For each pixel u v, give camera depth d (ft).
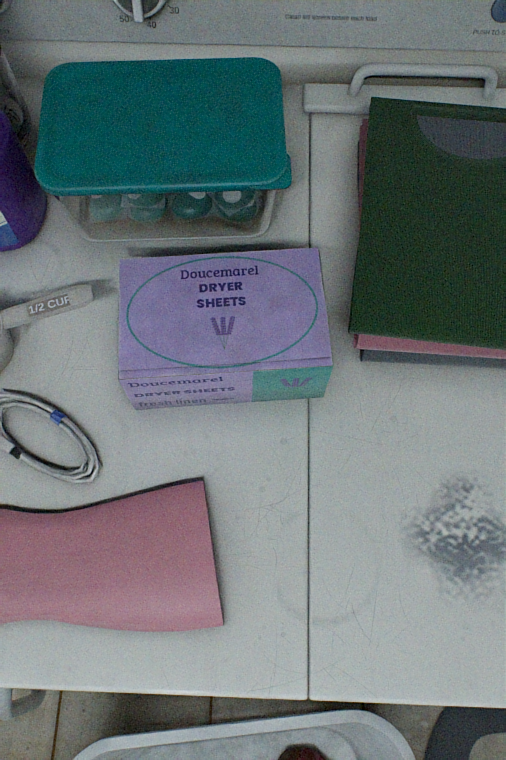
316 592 1.637
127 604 1.583
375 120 1.984
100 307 1.941
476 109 1.992
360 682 1.560
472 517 1.706
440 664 1.574
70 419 1.810
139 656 1.583
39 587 1.600
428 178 1.905
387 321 1.749
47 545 1.634
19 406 1.825
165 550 1.618
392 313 1.757
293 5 2.040
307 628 1.610
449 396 1.832
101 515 1.665
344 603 1.627
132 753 3.902
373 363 1.871
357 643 1.593
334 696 1.549
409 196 1.883
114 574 1.603
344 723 3.477
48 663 1.578
